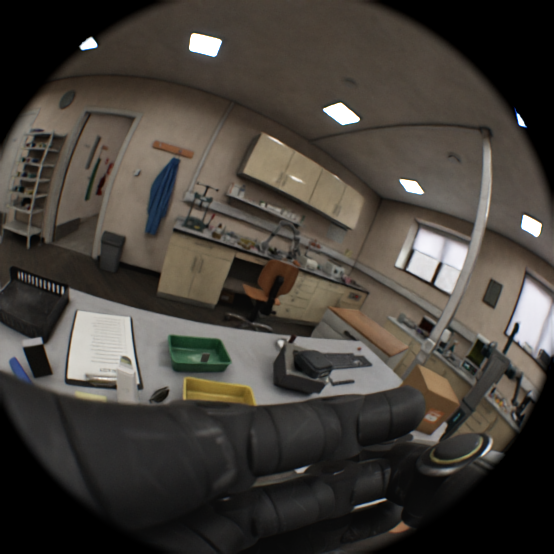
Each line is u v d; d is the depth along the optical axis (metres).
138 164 2.034
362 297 3.519
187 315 2.215
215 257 2.296
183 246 2.113
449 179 1.512
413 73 0.564
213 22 0.553
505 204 0.925
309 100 1.600
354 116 1.513
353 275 3.952
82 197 2.447
